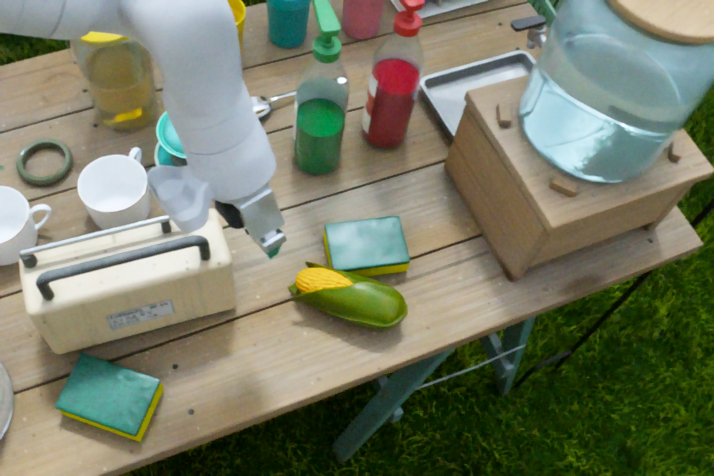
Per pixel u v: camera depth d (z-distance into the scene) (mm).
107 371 826
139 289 784
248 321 910
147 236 809
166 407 847
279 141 1048
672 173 892
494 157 908
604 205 856
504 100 919
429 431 1659
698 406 1755
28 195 963
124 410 808
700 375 1787
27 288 763
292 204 1000
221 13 528
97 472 803
